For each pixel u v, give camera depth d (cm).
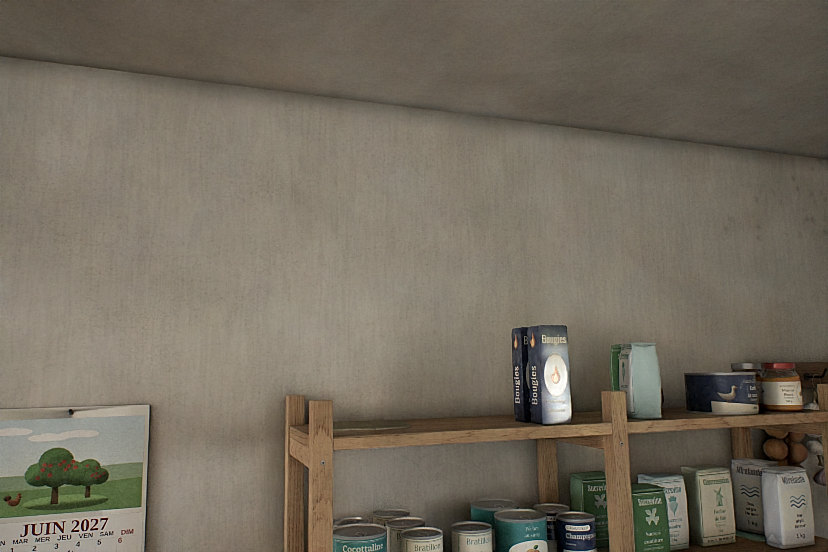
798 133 177.5
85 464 122.4
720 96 152.0
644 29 121.1
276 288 139.1
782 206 191.7
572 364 161.0
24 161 126.1
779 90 149.2
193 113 138.1
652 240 174.2
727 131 175.0
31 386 121.6
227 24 116.9
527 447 153.9
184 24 116.7
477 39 123.7
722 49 129.3
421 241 151.8
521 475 152.5
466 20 116.9
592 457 159.4
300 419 133.4
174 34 120.1
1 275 122.3
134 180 132.4
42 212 126.0
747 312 181.9
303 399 134.1
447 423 132.1
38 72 129.0
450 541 144.7
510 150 163.1
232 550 129.5
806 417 144.5
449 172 156.6
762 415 140.5
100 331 126.7
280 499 133.8
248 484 132.1
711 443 171.9
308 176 144.7
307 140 145.7
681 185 180.0
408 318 148.2
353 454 140.0
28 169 126.2
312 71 135.9
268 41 123.2
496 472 150.5
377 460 141.6
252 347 135.9
